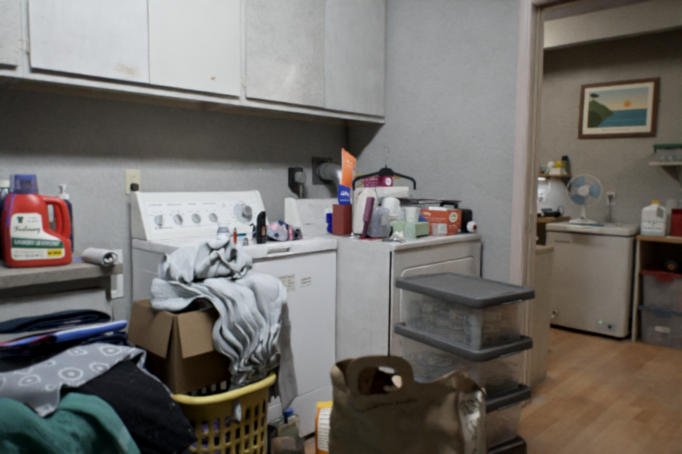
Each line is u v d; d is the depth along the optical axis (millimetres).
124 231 2502
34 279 1632
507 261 2801
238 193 2825
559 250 4307
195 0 2322
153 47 2201
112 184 2448
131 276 2540
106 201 2434
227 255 1838
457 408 1063
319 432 2142
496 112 2800
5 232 1684
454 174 2994
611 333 4067
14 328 1447
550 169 4741
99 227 2419
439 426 1073
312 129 3301
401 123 3229
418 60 3121
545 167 4947
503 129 2778
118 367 1469
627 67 4430
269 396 1864
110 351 1500
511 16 2717
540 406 2875
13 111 2148
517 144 2715
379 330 2393
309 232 2759
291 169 3161
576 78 4715
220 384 1994
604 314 4095
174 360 1643
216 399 1635
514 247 2755
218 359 1750
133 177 2509
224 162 2866
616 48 4480
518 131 2708
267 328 1770
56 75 1967
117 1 2086
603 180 4604
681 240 3777
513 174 2737
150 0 2180
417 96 3139
